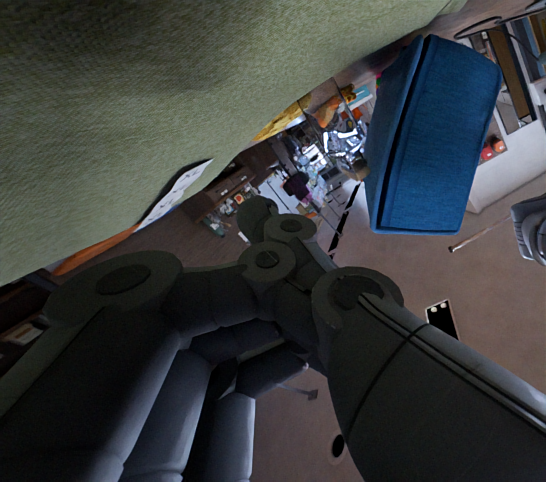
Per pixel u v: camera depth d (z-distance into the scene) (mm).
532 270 1633
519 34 558
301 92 102
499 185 2530
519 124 2334
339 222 3557
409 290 1803
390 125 149
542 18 2018
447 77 168
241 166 1221
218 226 897
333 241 3069
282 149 2619
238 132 73
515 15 402
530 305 1370
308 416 714
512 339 1178
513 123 2303
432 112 166
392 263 2202
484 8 217
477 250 2025
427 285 1810
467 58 176
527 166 2591
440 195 182
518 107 2263
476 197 2462
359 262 2368
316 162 5626
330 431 645
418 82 156
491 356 1103
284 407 743
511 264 1756
